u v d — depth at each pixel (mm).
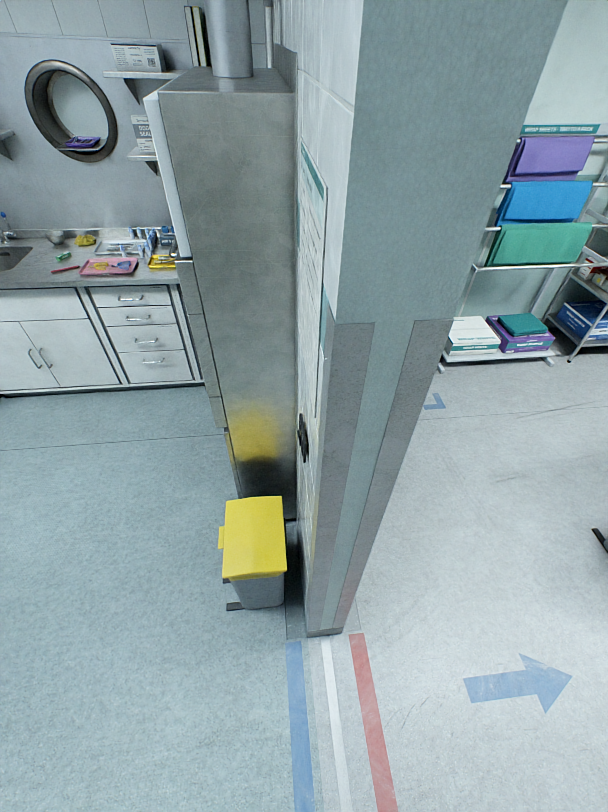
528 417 2536
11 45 1731
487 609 1676
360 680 1481
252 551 1343
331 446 610
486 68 285
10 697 1428
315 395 663
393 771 1304
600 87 2100
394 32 265
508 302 3082
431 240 377
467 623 1634
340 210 367
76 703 1418
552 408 2603
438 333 464
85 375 2454
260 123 712
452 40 271
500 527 1958
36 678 1470
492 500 2072
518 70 288
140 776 1284
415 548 1867
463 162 329
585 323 2857
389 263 390
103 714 1396
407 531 1930
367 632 1600
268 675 1487
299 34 577
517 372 2878
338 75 339
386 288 411
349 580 1109
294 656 1533
